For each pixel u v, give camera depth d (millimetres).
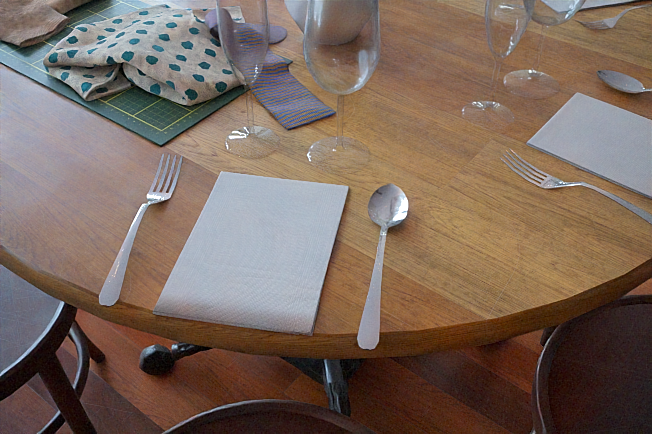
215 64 872
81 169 748
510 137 796
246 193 713
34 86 873
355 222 686
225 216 687
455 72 904
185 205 704
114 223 684
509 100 854
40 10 987
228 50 900
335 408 1279
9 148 775
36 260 645
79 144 782
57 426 1065
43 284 645
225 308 598
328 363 1349
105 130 802
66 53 869
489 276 633
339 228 680
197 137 793
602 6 1049
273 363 1459
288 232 669
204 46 887
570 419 855
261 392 1406
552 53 943
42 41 956
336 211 693
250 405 861
